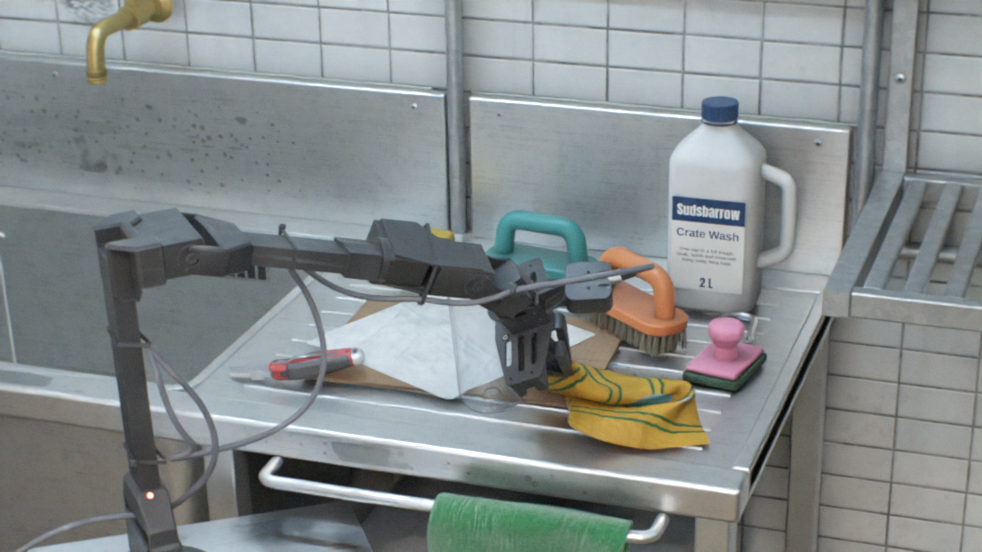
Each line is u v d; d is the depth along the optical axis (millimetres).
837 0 2395
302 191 2721
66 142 2810
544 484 2083
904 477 2638
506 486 2099
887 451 2630
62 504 2381
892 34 2374
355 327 2385
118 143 2783
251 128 2705
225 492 2237
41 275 2838
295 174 2713
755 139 2377
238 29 2671
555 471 2071
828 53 2427
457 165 2614
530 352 1987
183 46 2710
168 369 1785
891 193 2373
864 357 2583
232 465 2218
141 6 2587
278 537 2159
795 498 2637
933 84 2401
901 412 2599
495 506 2054
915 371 2568
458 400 2220
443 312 2423
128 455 1881
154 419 2211
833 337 2585
